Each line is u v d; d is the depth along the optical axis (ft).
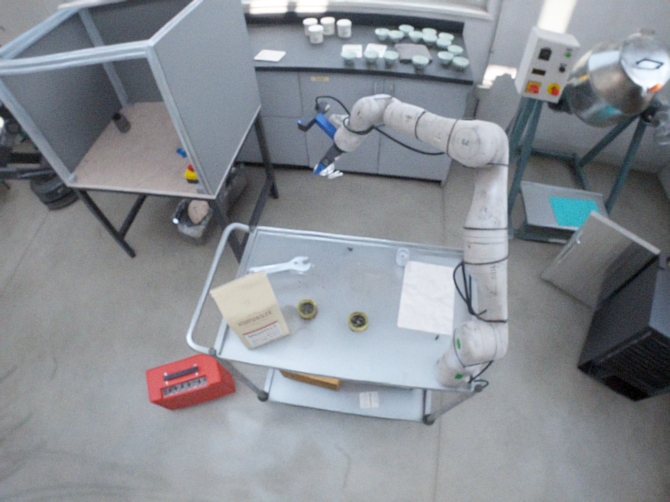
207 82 4.250
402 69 5.897
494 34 6.664
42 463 5.054
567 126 8.135
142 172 5.360
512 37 6.617
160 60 3.221
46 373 5.999
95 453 5.226
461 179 8.432
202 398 5.615
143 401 5.798
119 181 5.283
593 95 5.008
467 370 2.639
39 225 8.157
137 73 5.901
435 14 6.578
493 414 5.559
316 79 6.304
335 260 4.010
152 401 5.022
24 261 7.529
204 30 3.883
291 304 3.736
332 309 3.694
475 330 2.406
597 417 5.330
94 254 7.570
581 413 5.406
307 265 3.933
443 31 6.807
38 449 5.182
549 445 5.176
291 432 5.548
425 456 5.266
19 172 7.111
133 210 7.297
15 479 4.894
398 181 8.431
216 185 5.017
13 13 6.465
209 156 4.675
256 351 3.468
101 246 7.688
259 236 4.217
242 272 3.867
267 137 7.678
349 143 3.269
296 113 7.032
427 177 7.974
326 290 3.813
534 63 4.452
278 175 8.651
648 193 8.164
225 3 4.194
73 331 6.522
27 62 3.301
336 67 5.970
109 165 5.518
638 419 5.209
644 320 4.258
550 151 8.567
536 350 6.116
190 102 3.962
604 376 5.514
